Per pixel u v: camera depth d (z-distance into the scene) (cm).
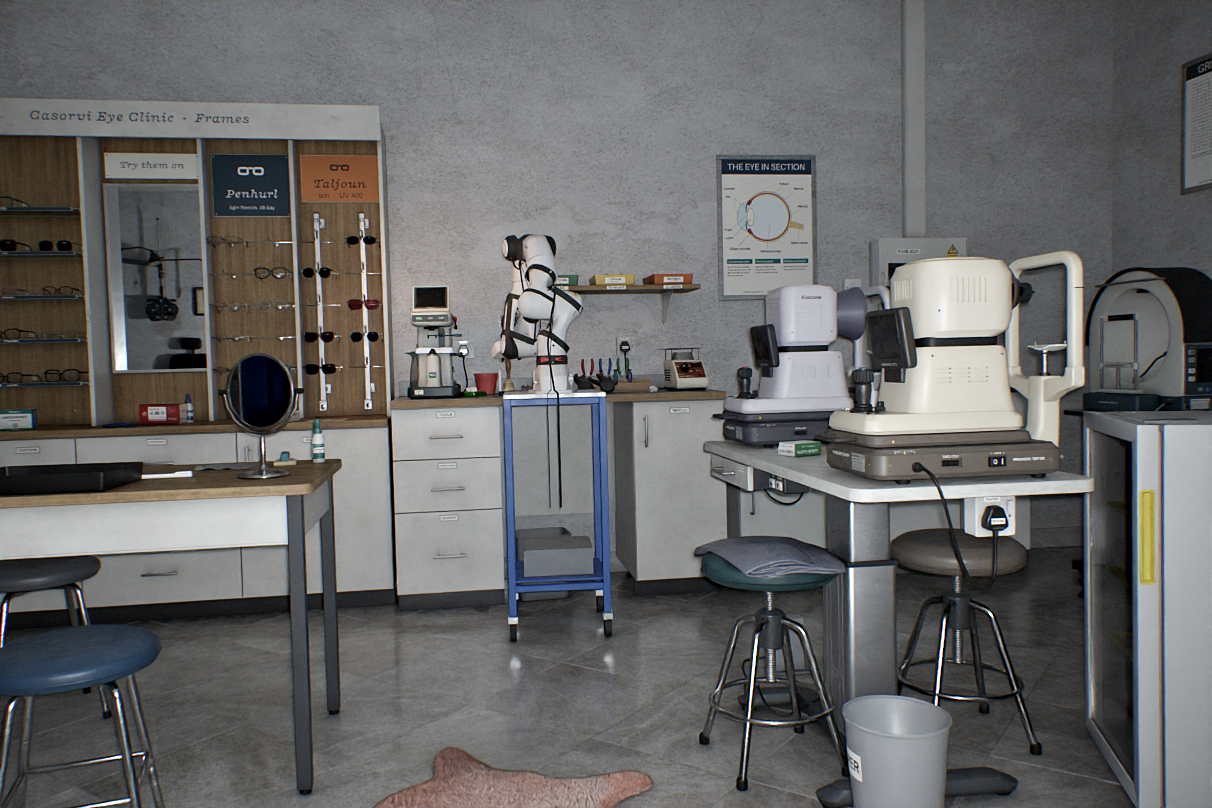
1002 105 467.5
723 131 447.2
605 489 339.7
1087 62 473.2
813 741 245.6
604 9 436.5
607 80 438.0
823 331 268.0
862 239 459.7
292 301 417.4
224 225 411.9
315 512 244.8
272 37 415.4
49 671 177.1
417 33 424.5
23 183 399.4
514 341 372.1
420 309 386.2
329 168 417.0
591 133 437.9
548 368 346.4
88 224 387.3
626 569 447.4
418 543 378.5
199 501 216.9
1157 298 390.0
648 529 392.3
